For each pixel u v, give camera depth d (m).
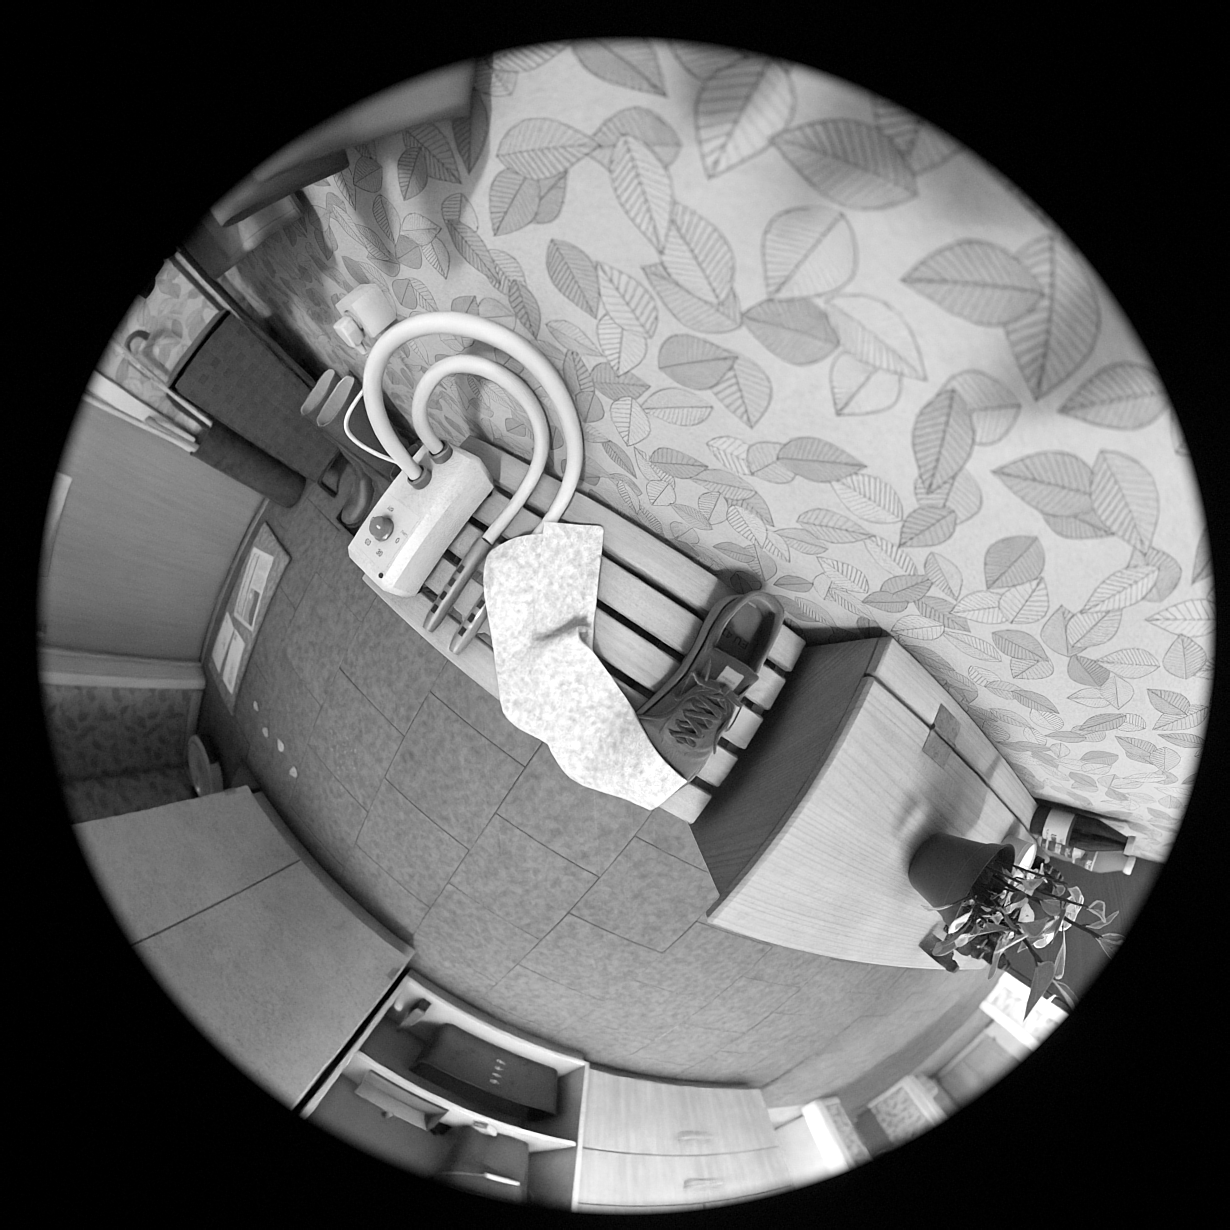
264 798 0.632
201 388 0.200
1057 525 0.078
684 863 0.665
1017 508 0.098
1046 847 0.204
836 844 0.255
